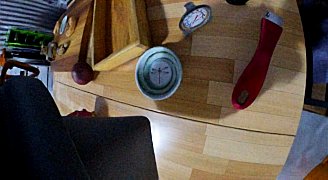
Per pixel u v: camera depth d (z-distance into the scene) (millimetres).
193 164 212
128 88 271
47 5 1013
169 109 230
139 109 260
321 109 521
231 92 182
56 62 464
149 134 116
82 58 343
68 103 443
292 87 132
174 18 217
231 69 180
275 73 147
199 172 207
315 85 566
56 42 488
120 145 50
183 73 215
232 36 175
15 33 587
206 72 198
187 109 215
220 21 181
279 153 140
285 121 139
